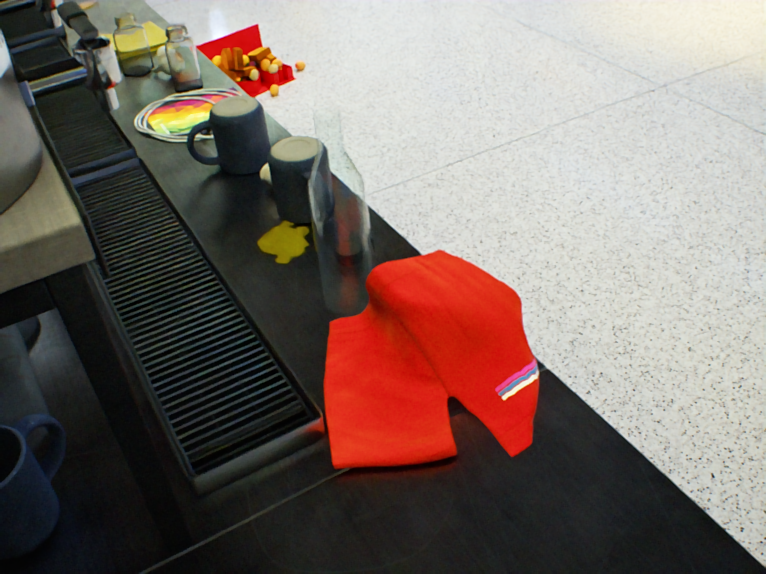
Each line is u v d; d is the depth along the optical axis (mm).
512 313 768
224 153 1140
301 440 729
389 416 758
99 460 743
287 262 976
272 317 893
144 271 947
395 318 790
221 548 658
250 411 773
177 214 1046
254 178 1148
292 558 646
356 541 655
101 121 1296
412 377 785
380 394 779
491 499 679
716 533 637
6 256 436
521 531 652
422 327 764
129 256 978
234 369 805
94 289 958
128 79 1477
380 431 742
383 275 794
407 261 814
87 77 514
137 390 814
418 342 773
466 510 672
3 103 451
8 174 460
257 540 662
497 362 761
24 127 480
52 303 470
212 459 729
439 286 776
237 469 704
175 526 642
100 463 740
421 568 632
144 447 575
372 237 1007
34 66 1530
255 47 3694
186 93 1393
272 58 3598
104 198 1095
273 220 1055
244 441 741
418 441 719
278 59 3580
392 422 752
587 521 656
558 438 727
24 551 648
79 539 673
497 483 692
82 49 502
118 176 1139
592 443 720
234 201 1100
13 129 463
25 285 455
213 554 654
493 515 666
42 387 827
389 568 633
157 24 1714
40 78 497
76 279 470
